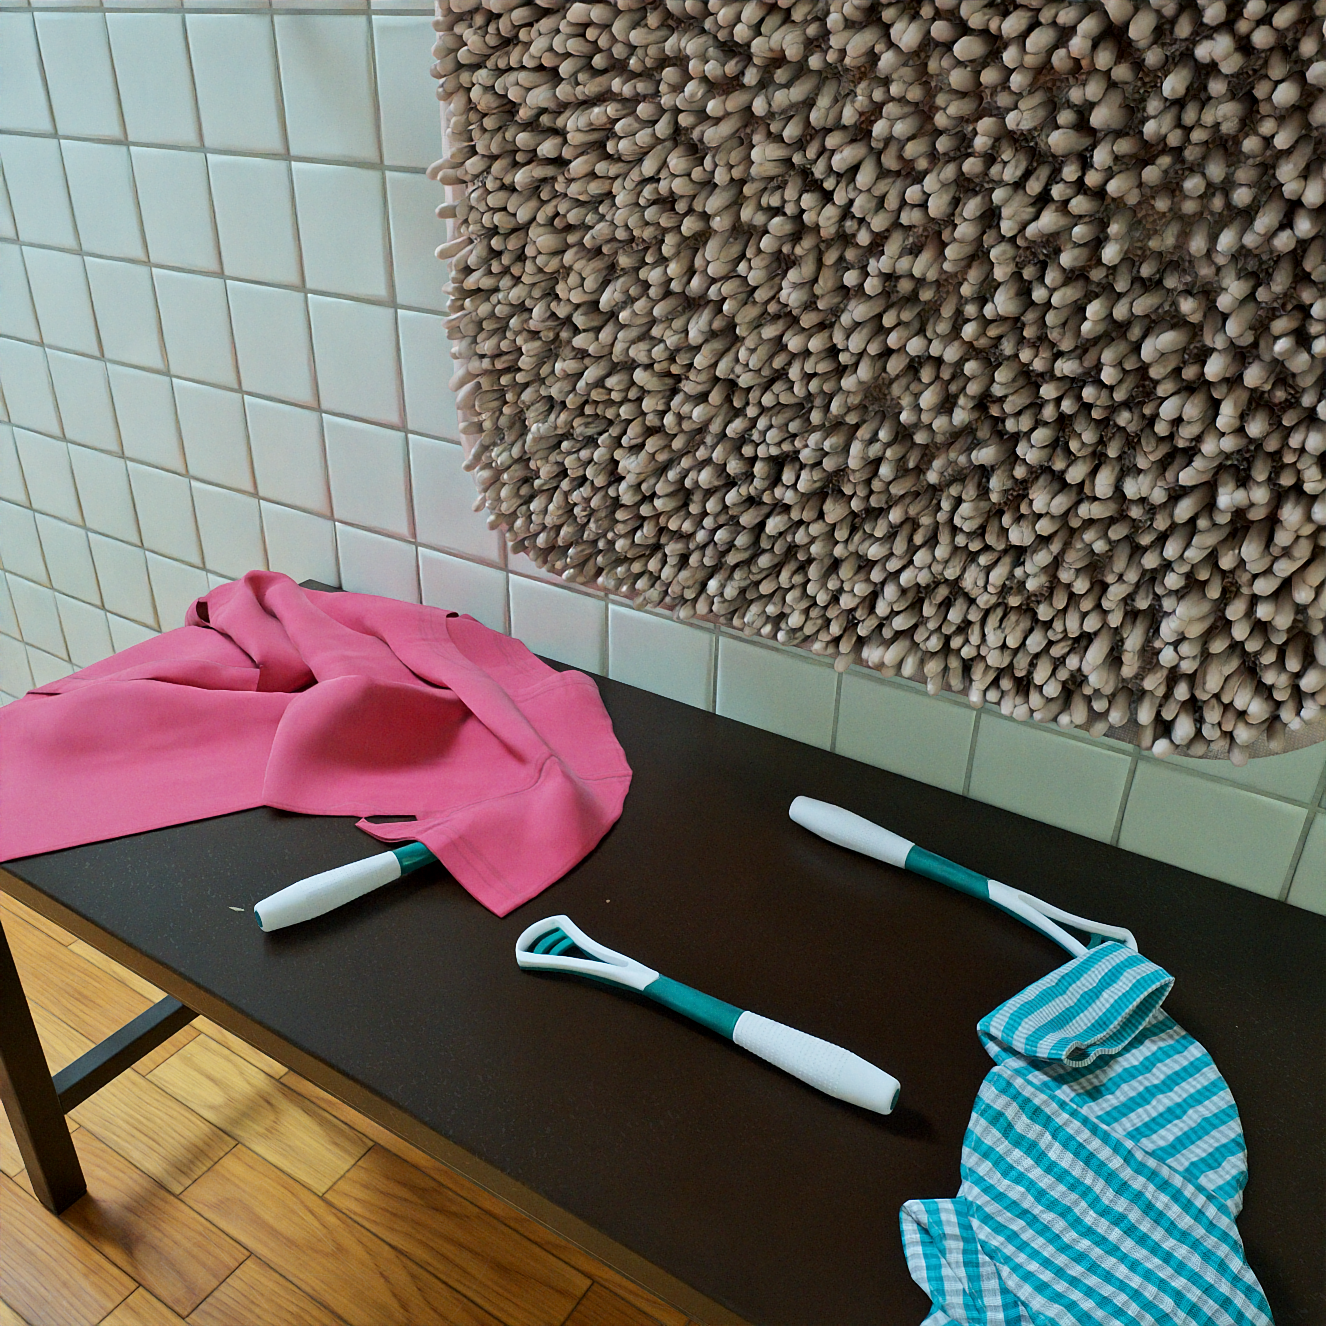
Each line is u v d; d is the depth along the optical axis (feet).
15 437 3.438
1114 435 1.460
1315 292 1.261
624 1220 1.337
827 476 1.726
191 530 3.135
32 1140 2.503
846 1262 1.296
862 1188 1.380
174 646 2.506
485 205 1.807
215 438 2.920
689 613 1.898
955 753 2.111
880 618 1.742
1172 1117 1.462
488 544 2.546
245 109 2.428
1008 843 1.987
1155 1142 1.429
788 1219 1.342
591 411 1.861
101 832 1.955
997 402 1.502
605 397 1.847
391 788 2.084
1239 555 1.414
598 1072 1.528
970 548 1.597
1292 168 1.220
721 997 1.653
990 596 1.607
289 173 2.439
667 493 1.846
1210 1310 1.176
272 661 2.344
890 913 1.820
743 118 1.547
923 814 2.058
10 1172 2.724
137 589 3.402
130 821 1.982
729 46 1.552
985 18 1.327
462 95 1.763
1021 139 1.411
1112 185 1.309
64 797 2.040
